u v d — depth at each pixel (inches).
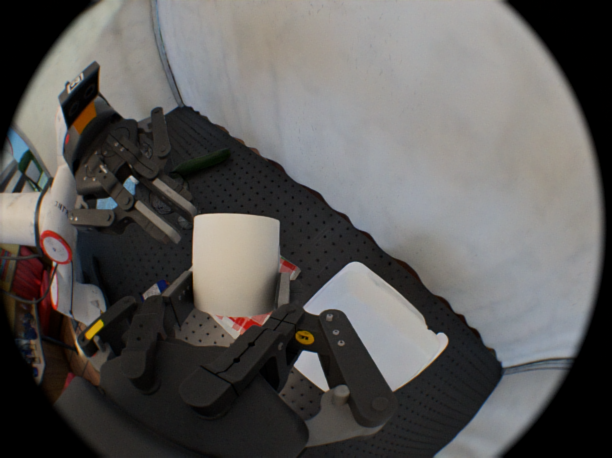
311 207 20.44
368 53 7.01
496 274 9.16
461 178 8.06
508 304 8.92
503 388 6.44
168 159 5.31
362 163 13.61
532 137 2.97
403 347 8.67
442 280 14.18
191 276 5.04
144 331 2.41
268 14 7.89
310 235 19.19
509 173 5.60
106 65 10.97
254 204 20.77
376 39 6.09
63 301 7.24
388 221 15.49
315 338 3.36
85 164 3.84
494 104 4.05
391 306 9.83
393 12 4.15
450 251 12.28
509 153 4.97
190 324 15.76
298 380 13.80
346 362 2.39
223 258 4.38
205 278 4.40
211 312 4.29
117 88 17.74
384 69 7.40
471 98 5.01
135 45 13.33
